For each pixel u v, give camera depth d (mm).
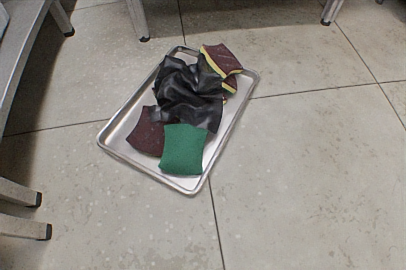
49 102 686
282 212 522
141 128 590
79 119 653
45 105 681
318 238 492
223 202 536
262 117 650
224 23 859
